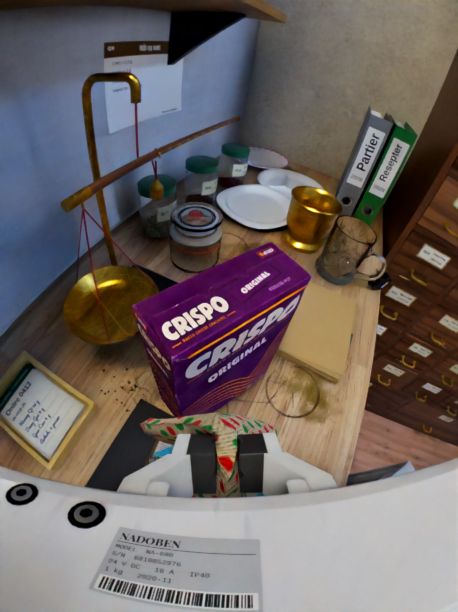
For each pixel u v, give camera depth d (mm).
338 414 402
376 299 570
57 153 344
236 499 52
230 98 747
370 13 442
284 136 902
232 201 696
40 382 345
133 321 328
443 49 425
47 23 176
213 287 235
